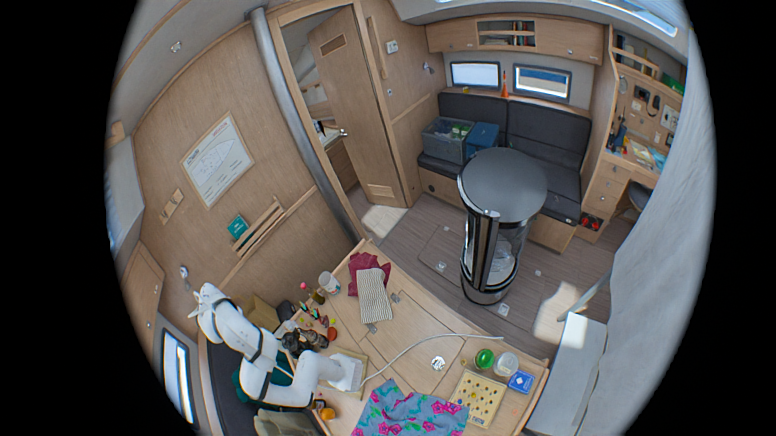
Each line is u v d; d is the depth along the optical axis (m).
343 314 0.711
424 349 0.550
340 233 1.421
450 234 1.723
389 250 1.762
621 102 0.733
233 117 0.659
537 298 1.032
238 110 0.675
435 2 1.101
